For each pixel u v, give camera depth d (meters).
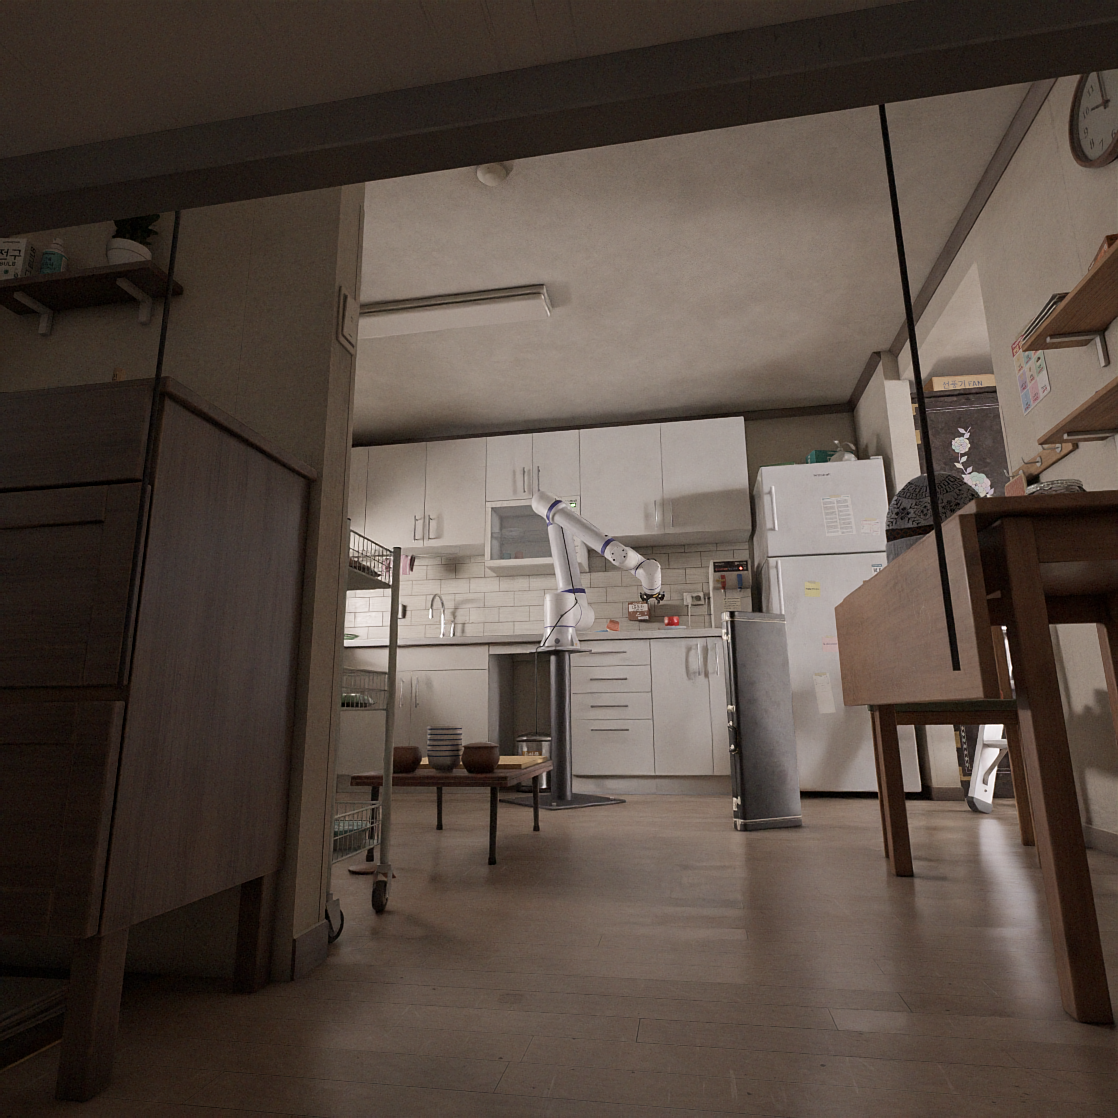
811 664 3.546
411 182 2.580
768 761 2.626
